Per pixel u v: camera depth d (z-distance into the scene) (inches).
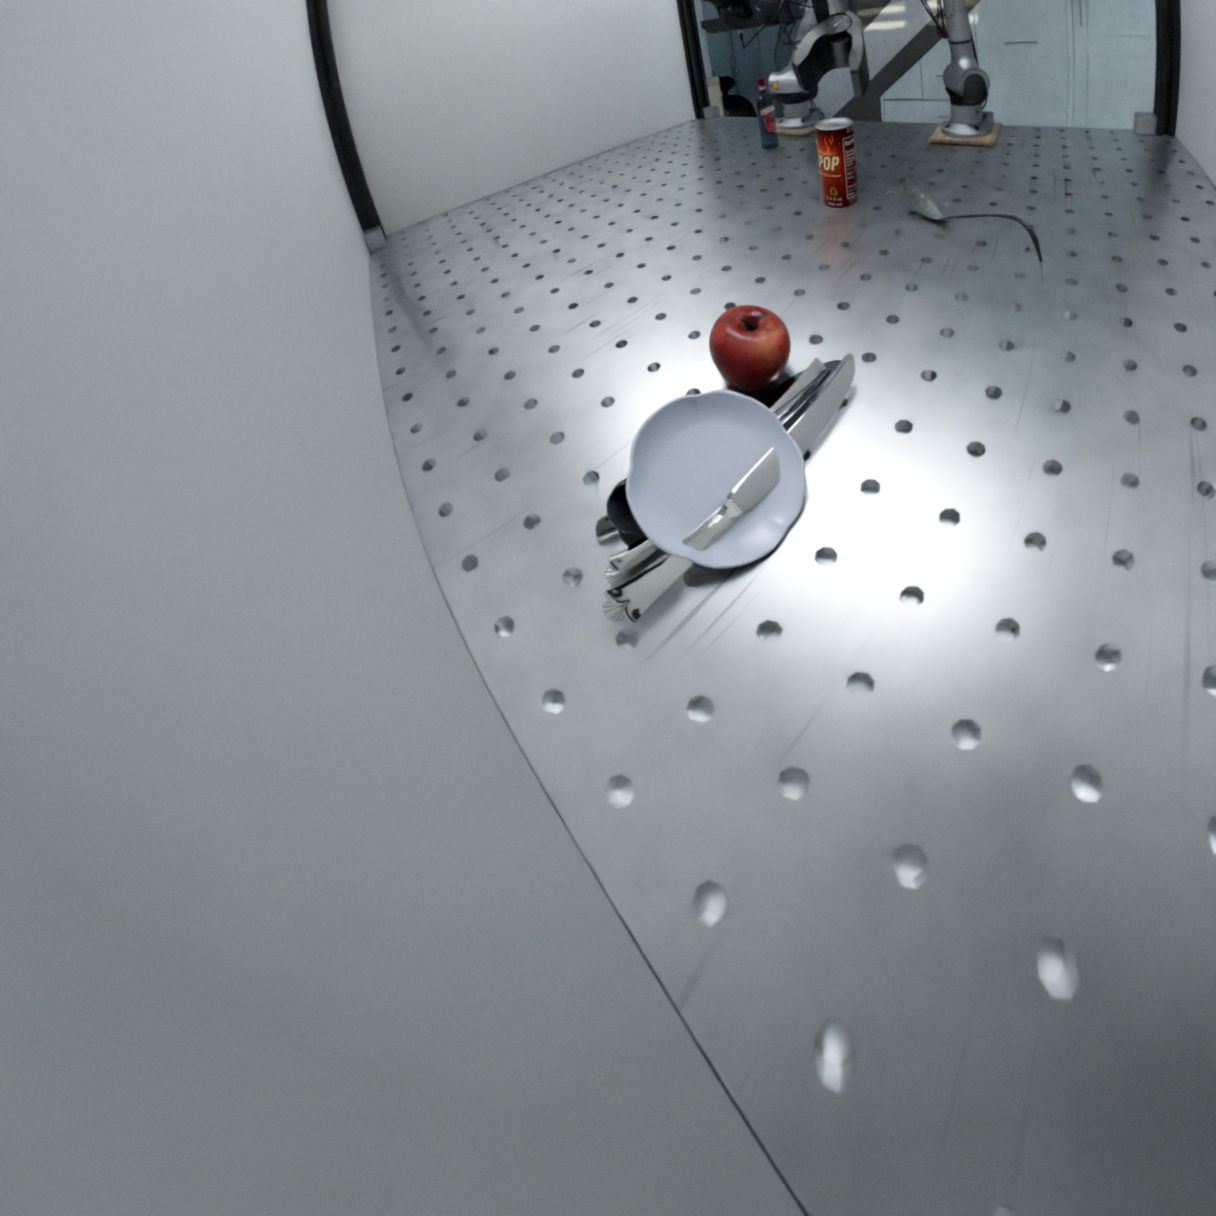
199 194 3.25
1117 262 12.31
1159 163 18.53
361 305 13.18
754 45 143.10
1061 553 4.23
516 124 34.34
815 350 12.22
